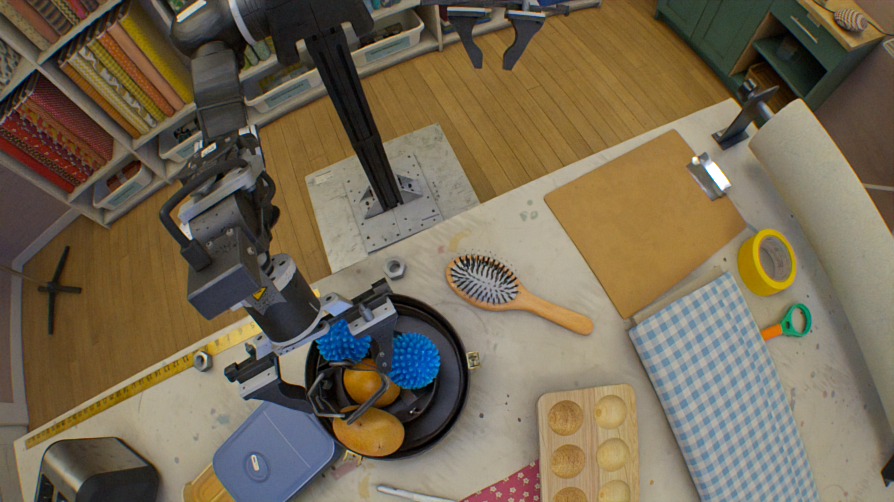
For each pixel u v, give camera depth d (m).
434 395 0.509
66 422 0.524
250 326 0.578
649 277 0.567
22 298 1.630
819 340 0.508
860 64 1.179
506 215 0.616
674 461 0.477
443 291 0.582
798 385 0.488
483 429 0.516
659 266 0.572
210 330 1.506
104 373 1.453
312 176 1.160
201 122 0.371
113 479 0.388
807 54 1.407
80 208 1.479
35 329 1.551
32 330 1.550
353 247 1.076
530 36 0.414
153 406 0.539
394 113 1.801
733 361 0.473
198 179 0.199
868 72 1.155
